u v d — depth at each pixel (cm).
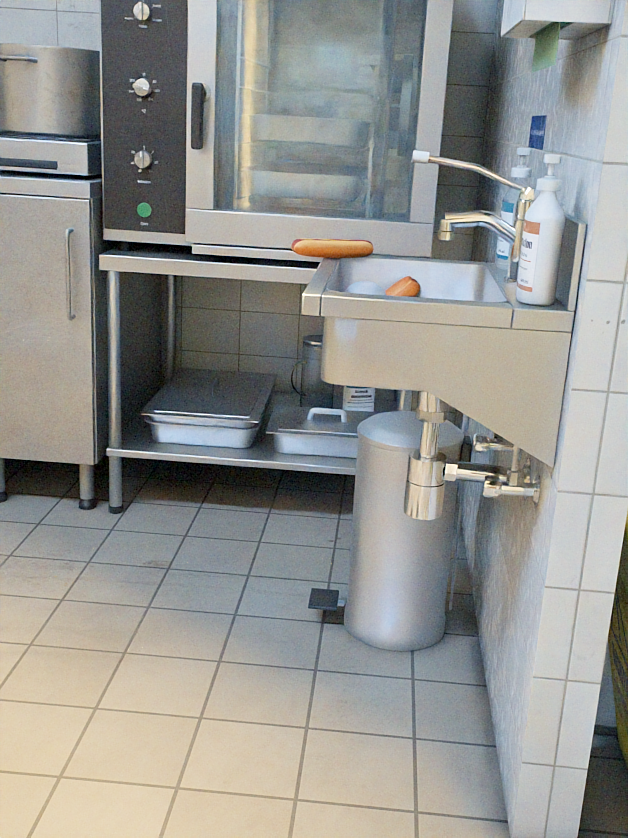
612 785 171.7
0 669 196.0
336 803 163.2
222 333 331.7
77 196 244.3
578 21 127.2
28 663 198.6
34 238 248.3
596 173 128.7
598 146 128.9
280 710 187.4
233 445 272.8
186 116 243.3
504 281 156.7
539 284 136.5
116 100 243.5
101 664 199.5
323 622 220.7
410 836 156.7
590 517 139.4
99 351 261.6
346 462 267.3
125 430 283.5
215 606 225.1
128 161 247.6
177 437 273.0
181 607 223.9
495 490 154.6
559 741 150.4
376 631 211.0
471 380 139.4
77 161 246.6
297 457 269.0
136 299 296.1
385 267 177.1
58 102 254.0
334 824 158.4
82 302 252.2
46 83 251.8
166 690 191.9
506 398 139.7
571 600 143.4
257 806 161.4
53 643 206.3
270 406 314.5
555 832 155.2
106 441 274.9
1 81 255.2
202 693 191.5
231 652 206.4
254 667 201.4
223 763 171.5
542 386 138.8
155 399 283.4
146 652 204.7
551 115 171.2
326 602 218.8
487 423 141.0
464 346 138.0
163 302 330.2
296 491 296.4
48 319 254.3
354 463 266.8
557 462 140.3
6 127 257.7
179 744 175.9
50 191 244.5
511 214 166.3
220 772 169.1
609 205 126.8
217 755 173.5
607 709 184.0
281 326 329.3
